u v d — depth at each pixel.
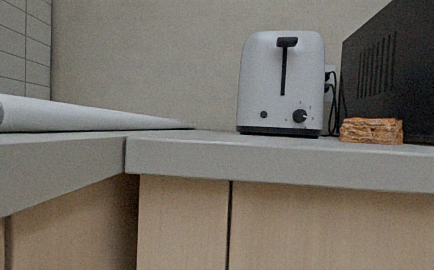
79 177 0.129
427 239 0.181
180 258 0.198
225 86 0.738
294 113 0.347
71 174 0.123
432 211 0.179
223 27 0.731
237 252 0.194
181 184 0.196
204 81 0.743
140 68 0.760
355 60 0.526
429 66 0.317
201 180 0.194
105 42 0.766
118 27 0.761
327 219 0.186
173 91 0.753
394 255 0.183
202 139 0.180
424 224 0.180
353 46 0.539
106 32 0.765
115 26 0.761
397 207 0.181
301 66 0.355
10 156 0.089
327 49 0.707
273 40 0.365
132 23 0.756
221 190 0.193
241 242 0.193
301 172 0.162
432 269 0.181
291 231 0.189
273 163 0.164
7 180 0.089
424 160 0.155
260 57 0.367
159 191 0.198
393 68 0.392
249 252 0.193
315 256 0.189
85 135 0.156
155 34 0.751
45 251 0.136
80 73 0.778
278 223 0.190
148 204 0.199
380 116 0.422
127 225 0.240
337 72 0.707
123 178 0.226
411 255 0.182
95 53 0.771
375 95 0.441
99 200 0.188
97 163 0.145
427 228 0.180
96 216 0.185
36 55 0.722
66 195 0.151
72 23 0.774
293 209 0.189
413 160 0.156
